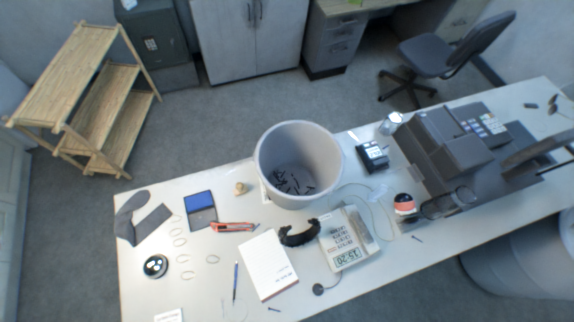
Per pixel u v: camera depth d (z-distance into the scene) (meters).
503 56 2.469
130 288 0.838
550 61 2.146
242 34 2.015
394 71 2.649
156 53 1.988
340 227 0.925
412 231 0.964
